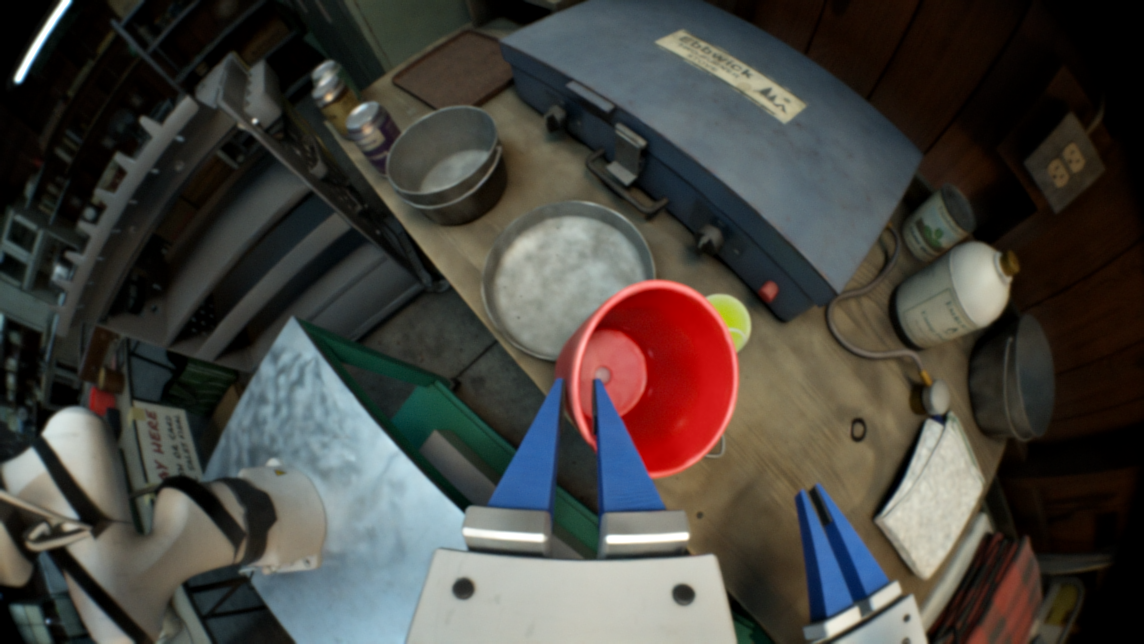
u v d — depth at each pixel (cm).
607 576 8.6
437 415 100.1
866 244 25.9
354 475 43.7
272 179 70.5
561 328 40.9
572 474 111.5
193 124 33.8
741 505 33.1
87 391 71.0
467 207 42.8
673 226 42.6
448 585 8.3
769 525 31.9
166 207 42.7
